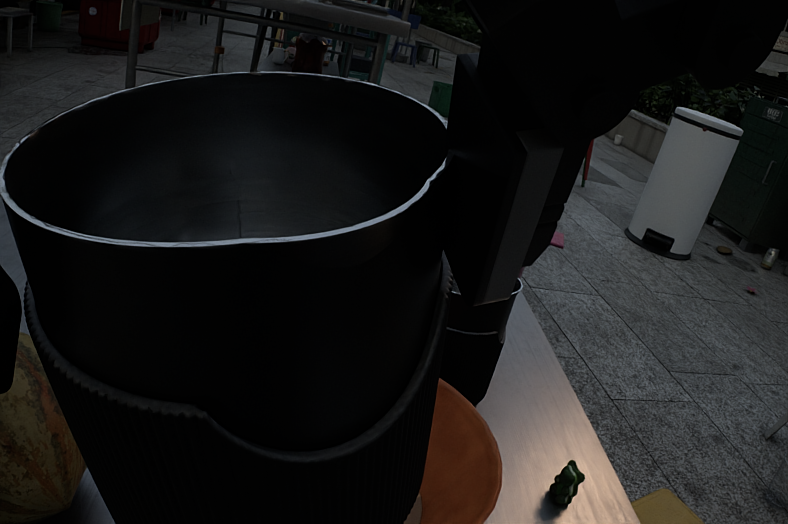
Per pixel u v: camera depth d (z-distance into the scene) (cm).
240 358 7.3
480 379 38.8
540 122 6.8
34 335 8.4
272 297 6.9
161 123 12.2
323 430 8.9
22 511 21.5
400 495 11.9
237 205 14.6
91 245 6.3
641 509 65.7
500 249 8.1
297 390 8.0
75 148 10.5
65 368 7.9
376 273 7.7
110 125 11.2
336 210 14.4
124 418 7.7
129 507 9.8
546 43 5.2
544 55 5.3
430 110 10.6
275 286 6.8
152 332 7.0
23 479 21.2
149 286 6.5
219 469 8.3
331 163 13.6
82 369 8.0
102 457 9.0
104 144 11.3
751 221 310.2
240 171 14.0
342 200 14.2
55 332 8.0
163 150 12.6
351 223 14.4
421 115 10.9
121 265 6.4
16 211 6.8
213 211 14.4
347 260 7.1
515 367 48.9
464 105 7.9
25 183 8.9
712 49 5.7
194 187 13.7
